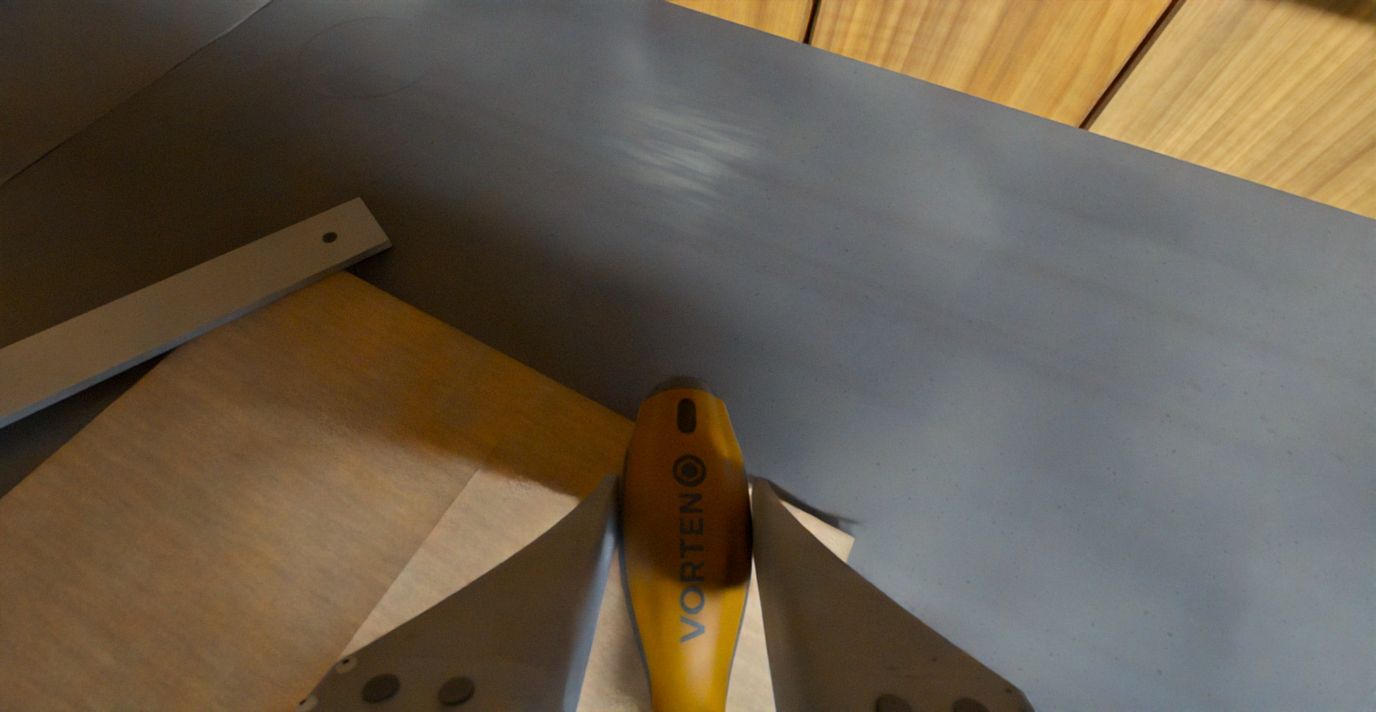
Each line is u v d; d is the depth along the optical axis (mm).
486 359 194
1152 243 247
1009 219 249
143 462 170
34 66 257
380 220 227
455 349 195
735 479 151
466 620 91
